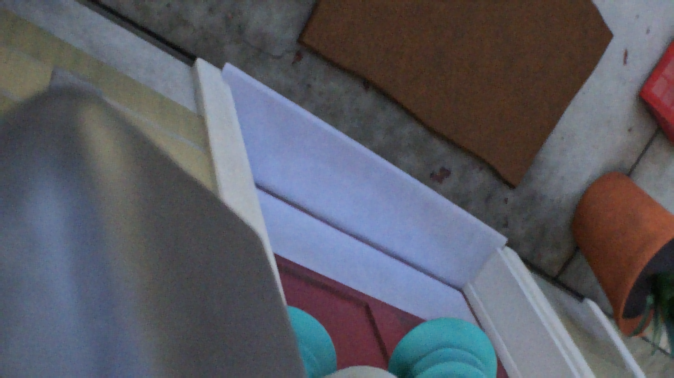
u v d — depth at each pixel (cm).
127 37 109.5
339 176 143.5
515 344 155.1
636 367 179.2
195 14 114.6
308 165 139.4
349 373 14.7
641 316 166.0
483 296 169.8
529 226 172.4
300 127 133.9
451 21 131.0
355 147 140.8
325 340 16.4
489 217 165.4
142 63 105.6
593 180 171.7
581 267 190.6
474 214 163.1
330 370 16.7
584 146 163.5
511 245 174.0
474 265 172.9
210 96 108.4
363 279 138.4
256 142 132.5
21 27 82.8
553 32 140.4
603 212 163.9
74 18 100.1
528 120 151.6
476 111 145.2
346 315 122.4
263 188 138.9
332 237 143.9
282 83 127.6
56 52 85.0
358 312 126.6
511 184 160.4
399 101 137.1
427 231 160.6
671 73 158.8
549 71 145.9
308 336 16.2
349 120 137.0
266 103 128.6
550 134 157.2
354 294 130.6
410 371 15.9
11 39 79.1
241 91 125.5
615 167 172.1
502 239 171.2
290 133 133.9
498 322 162.3
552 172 164.5
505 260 167.9
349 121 137.1
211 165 92.3
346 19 123.7
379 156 144.3
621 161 171.7
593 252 165.8
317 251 133.5
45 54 82.6
